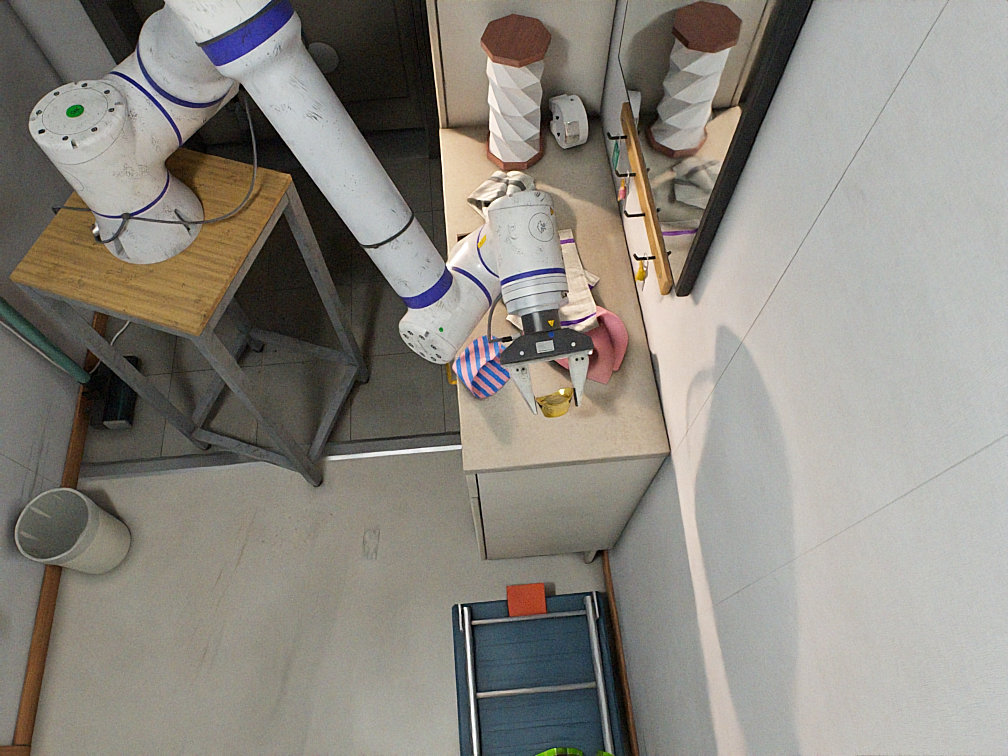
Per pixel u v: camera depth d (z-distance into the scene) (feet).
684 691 4.045
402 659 6.189
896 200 1.666
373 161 2.930
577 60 4.575
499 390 4.059
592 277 4.390
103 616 6.391
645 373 4.092
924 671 1.712
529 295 3.262
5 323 6.127
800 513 2.334
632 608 5.407
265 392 7.382
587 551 6.277
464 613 5.791
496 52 4.026
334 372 7.474
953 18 1.419
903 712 1.818
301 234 5.131
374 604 6.403
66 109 3.699
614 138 4.063
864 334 1.856
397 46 7.891
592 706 5.594
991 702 1.481
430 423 7.192
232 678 6.140
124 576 6.550
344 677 6.130
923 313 1.602
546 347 3.354
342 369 7.488
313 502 6.841
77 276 4.356
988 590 1.464
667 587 4.243
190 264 4.381
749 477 2.763
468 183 4.756
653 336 4.066
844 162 1.878
